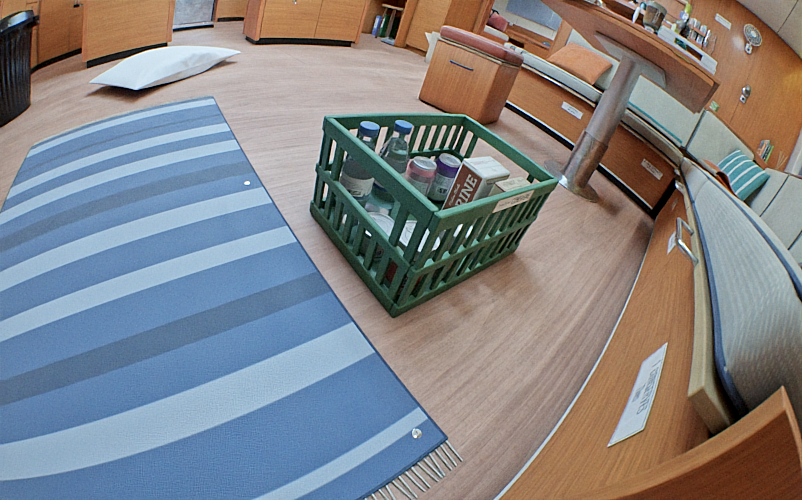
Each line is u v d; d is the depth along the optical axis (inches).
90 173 21.42
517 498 9.77
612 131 42.07
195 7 82.03
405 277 20.82
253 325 17.32
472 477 13.82
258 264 20.65
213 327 16.31
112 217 19.02
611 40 32.33
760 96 33.05
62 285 13.29
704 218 11.47
